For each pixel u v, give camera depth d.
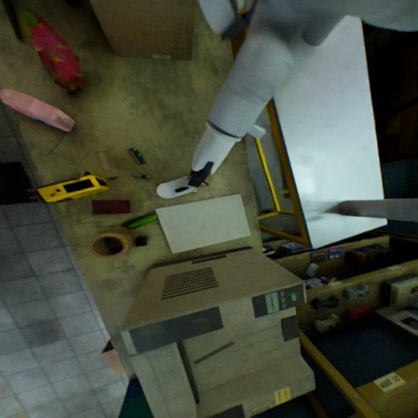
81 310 1.309
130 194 0.420
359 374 0.605
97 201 0.362
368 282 0.770
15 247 1.139
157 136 0.412
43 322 1.260
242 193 0.490
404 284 0.748
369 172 0.582
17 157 1.061
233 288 0.293
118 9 0.282
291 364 0.354
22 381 1.296
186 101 0.414
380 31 1.104
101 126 0.382
